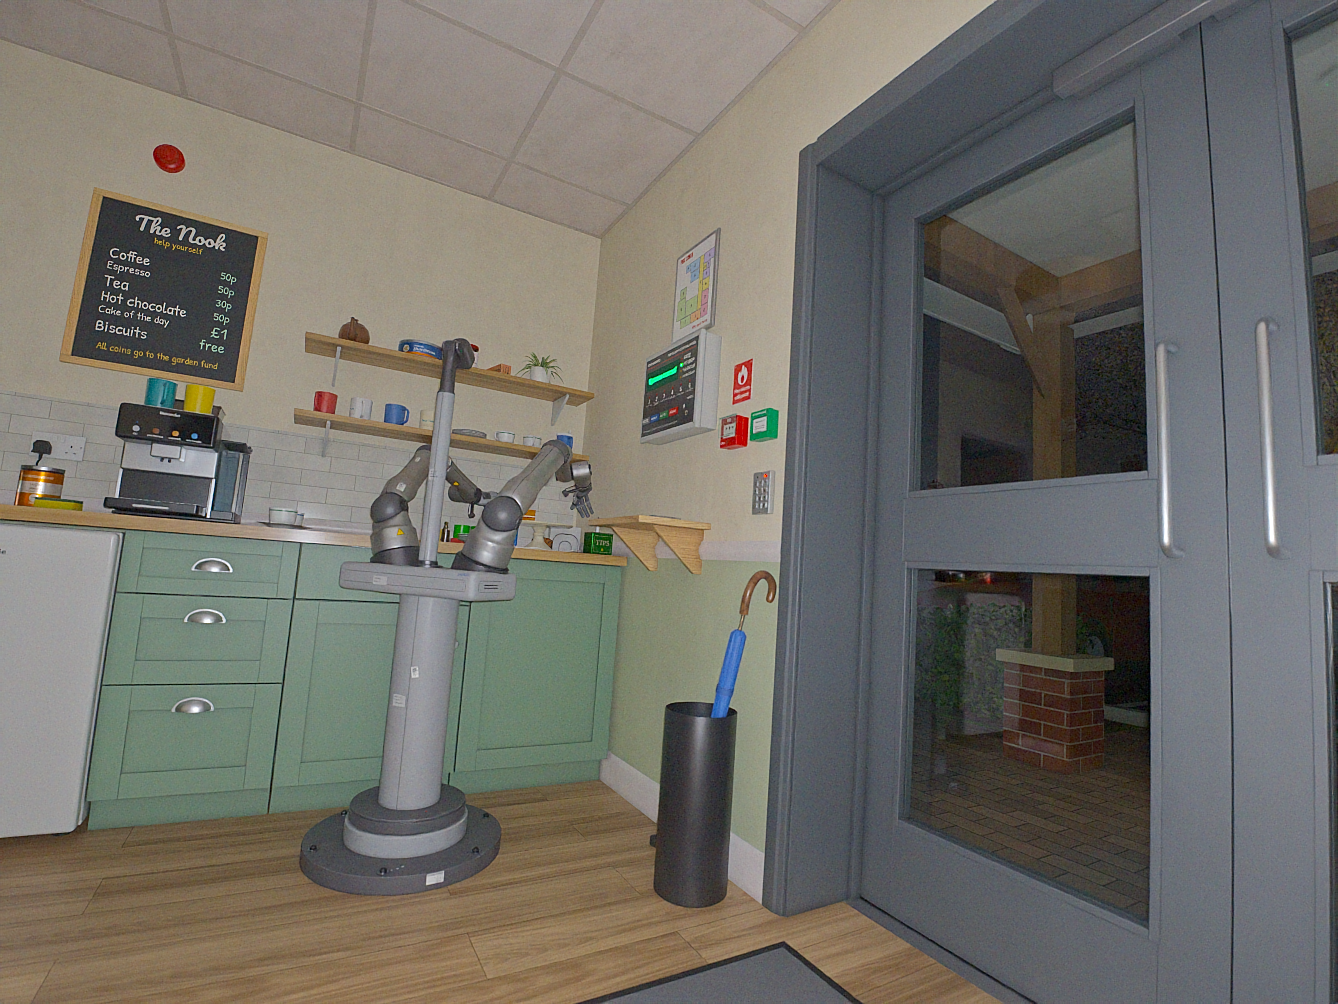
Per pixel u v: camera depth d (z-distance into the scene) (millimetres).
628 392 2758
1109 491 1280
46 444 2092
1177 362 1199
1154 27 1226
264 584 1931
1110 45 1299
